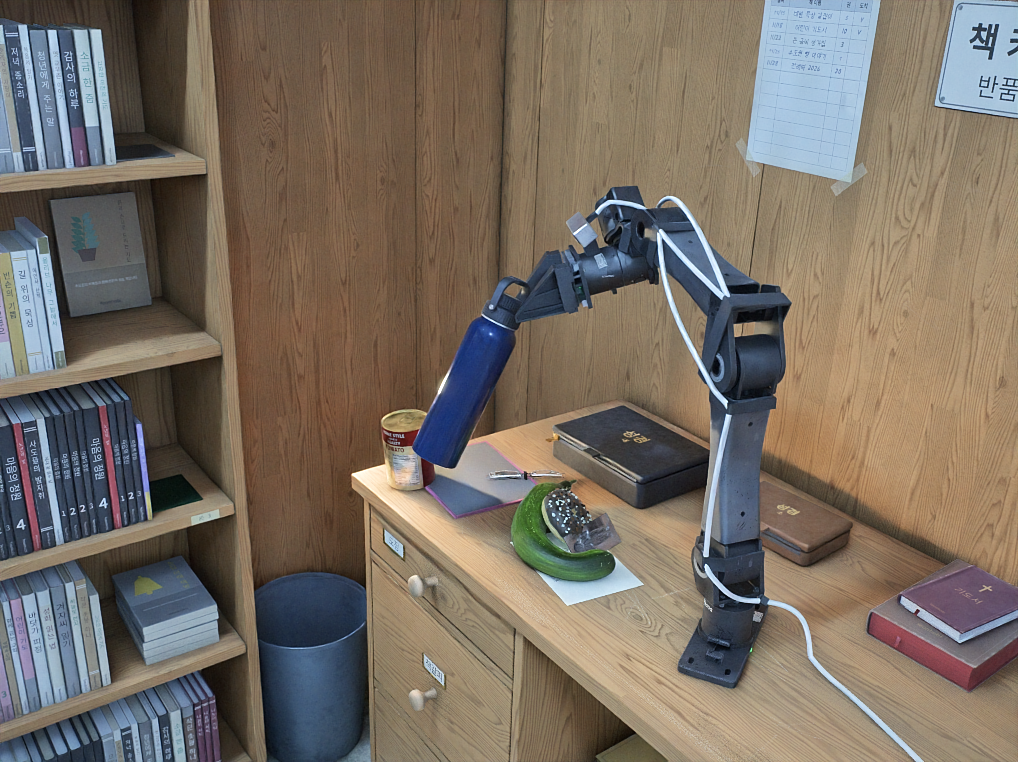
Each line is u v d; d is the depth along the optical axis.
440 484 1.698
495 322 1.439
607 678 1.261
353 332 2.180
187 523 1.743
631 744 1.556
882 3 1.443
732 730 1.183
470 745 1.611
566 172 2.087
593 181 2.025
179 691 1.940
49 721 1.713
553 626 1.355
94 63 1.436
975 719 1.214
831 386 1.653
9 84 1.382
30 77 1.394
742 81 1.673
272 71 1.885
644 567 1.494
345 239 2.093
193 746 1.936
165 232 1.790
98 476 1.642
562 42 2.015
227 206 1.920
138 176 1.501
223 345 1.668
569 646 1.317
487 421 2.495
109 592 2.021
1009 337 1.392
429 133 2.127
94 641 1.739
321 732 2.118
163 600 1.879
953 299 1.448
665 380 1.973
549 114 2.093
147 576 1.949
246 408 2.088
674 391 1.958
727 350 1.184
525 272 2.274
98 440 1.623
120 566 2.016
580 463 1.746
